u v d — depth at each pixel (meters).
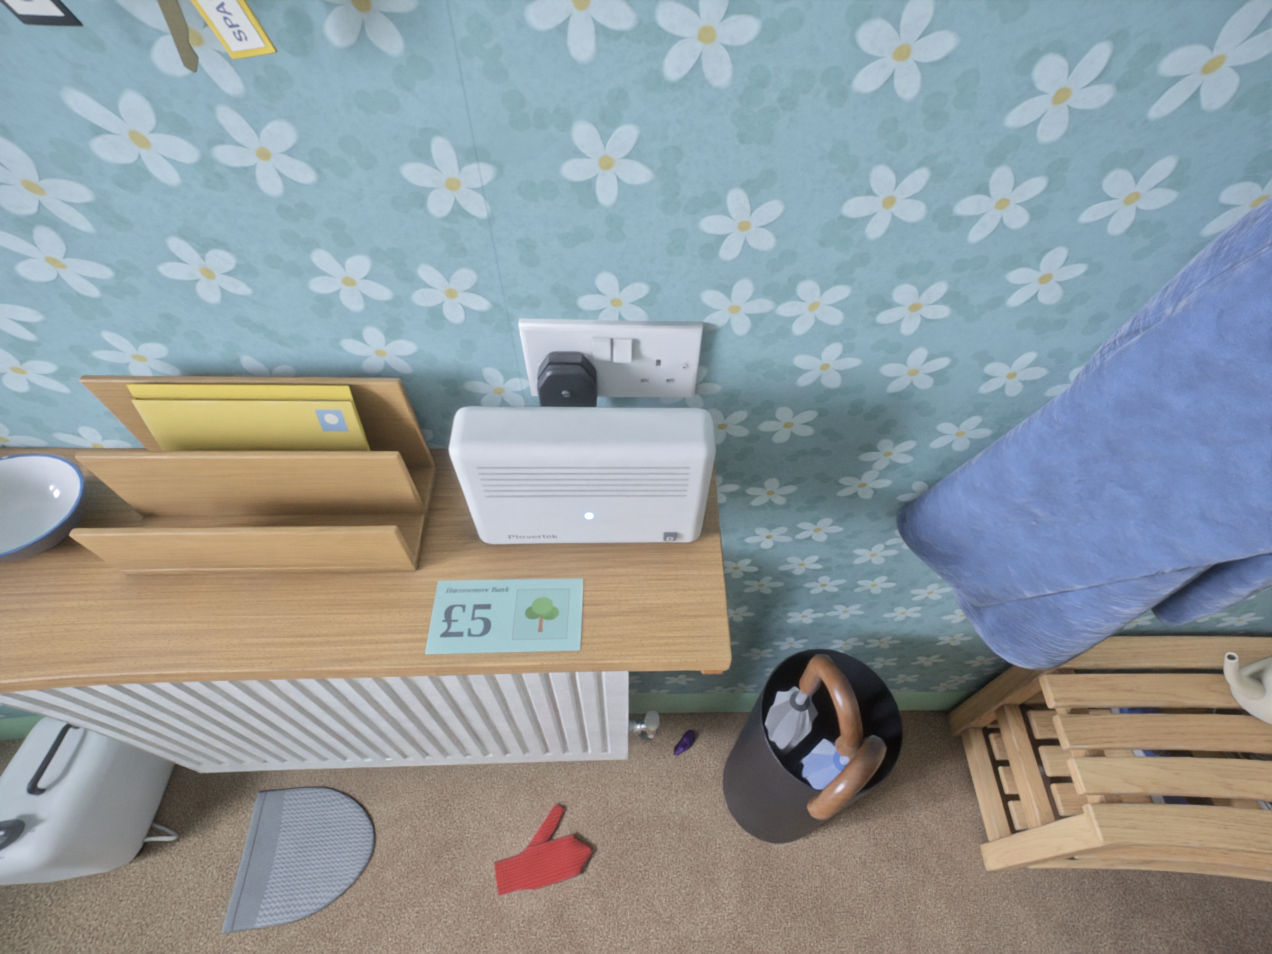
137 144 0.431
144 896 1.255
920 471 0.752
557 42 0.388
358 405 0.586
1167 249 0.519
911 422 0.681
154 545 0.560
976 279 0.536
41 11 0.351
